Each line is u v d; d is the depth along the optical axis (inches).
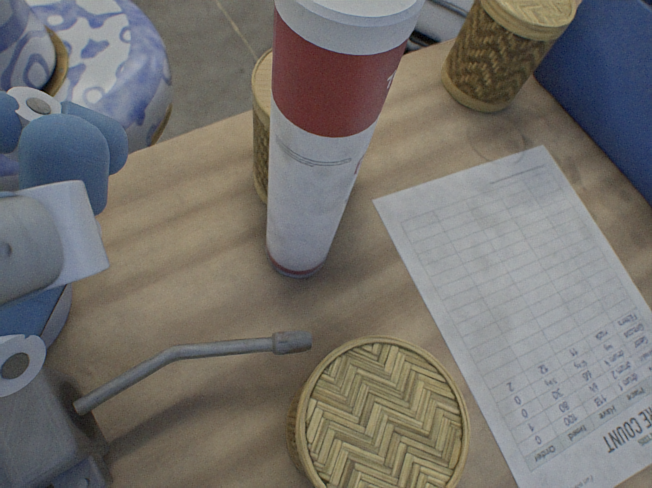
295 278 13.50
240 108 60.66
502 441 12.45
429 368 8.63
